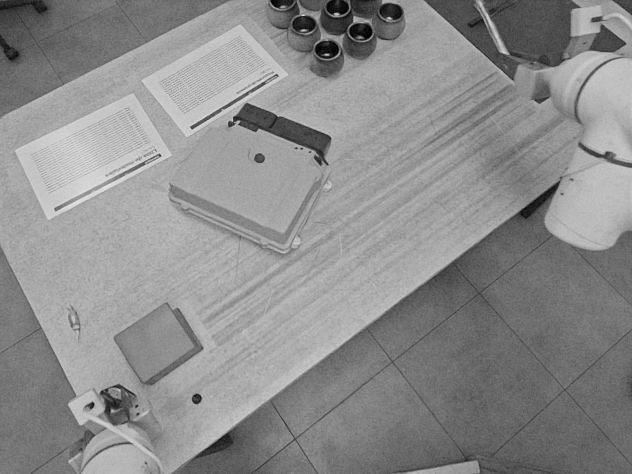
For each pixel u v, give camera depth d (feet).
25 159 3.533
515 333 5.967
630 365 5.819
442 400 5.659
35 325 5.998
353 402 5.649
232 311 3.097
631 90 1.921
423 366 5.810
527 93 2.395
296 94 3.772
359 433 5.518
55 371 5.783
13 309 6.077
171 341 2.775
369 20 4.075
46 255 3.245
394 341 5.926
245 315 3.087
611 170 2.040
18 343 5.912
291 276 3.189
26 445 5.466
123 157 3.541
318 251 3.259
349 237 3.299
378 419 5.577
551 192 5.825
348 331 3.048
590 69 2.118
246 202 3.046
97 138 3.605
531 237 6.470
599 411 5.615
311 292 3.147
